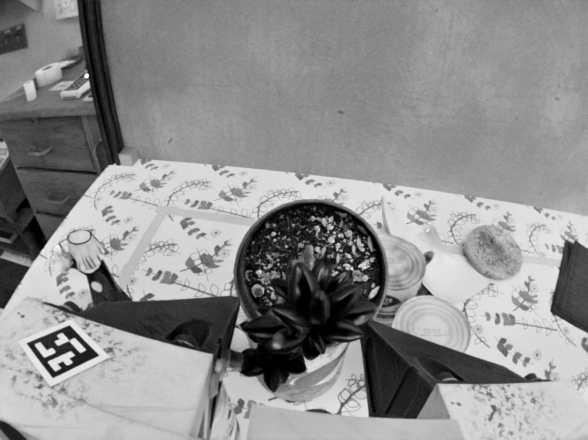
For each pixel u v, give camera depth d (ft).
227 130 2.046
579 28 1.273
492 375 0.256
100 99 1.892
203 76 1.845
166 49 1.758
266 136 2.038
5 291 4.006
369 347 0.390
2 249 4.428
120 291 1.129
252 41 1.688
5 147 3.639
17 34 3.672
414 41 1.564
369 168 2.071
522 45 1.438
